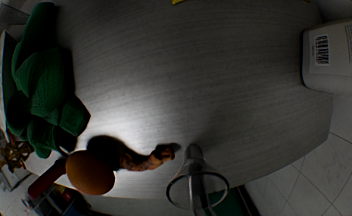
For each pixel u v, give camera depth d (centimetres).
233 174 15.3
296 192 27.5
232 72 12.6
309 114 13.5
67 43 11.7
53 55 9.8
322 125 14.0
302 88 12.8
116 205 138.0
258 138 14.2
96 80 12.8
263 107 13.3
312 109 13.4
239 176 15.4
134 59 12.4
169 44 12.1
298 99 13.1
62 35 11.3
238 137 14.1
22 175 57.2
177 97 13.2
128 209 138.6
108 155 14.8
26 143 12.0
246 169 15.2
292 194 29.6
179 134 14.0
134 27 11.6
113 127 14.0
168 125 13.8
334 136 15.2
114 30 11.6
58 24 10.8
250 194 75.3
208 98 13.2
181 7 11.2
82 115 13.2
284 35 11.4
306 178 24.1
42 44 11.1
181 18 11.5
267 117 13.6
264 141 14.3
